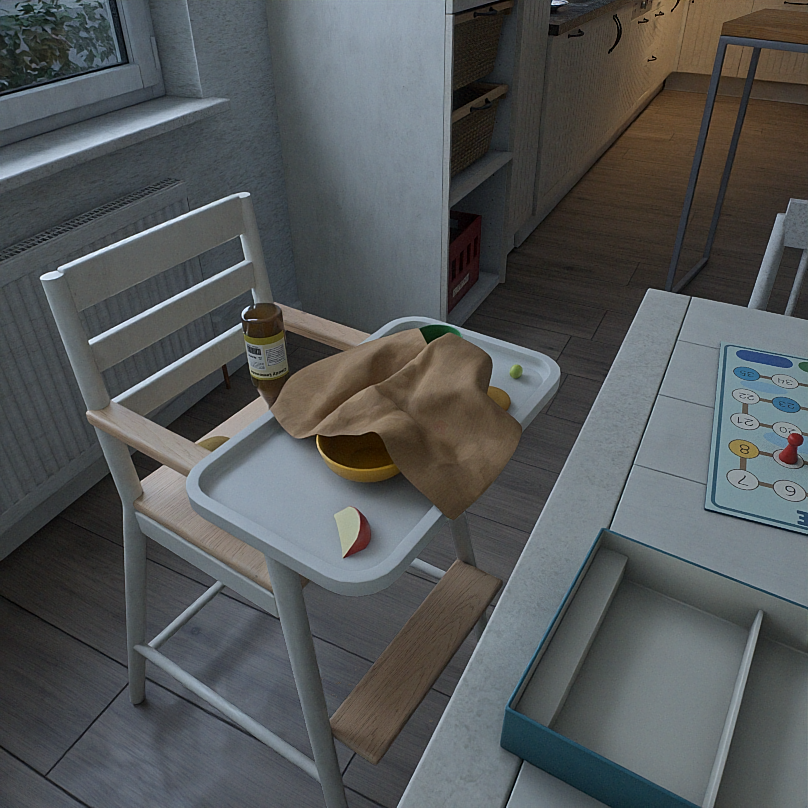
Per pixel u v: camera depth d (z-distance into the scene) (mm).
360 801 1196
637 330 1006
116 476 969
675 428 820
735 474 748
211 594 1410
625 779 448
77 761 1253
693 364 932
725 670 557
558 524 698
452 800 483
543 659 535
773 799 473
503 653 579
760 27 2005
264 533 691
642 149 4297
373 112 2017
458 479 744
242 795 1205
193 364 1032
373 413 798
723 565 651
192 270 1892
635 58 4043
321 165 2199
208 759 1258
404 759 1256
